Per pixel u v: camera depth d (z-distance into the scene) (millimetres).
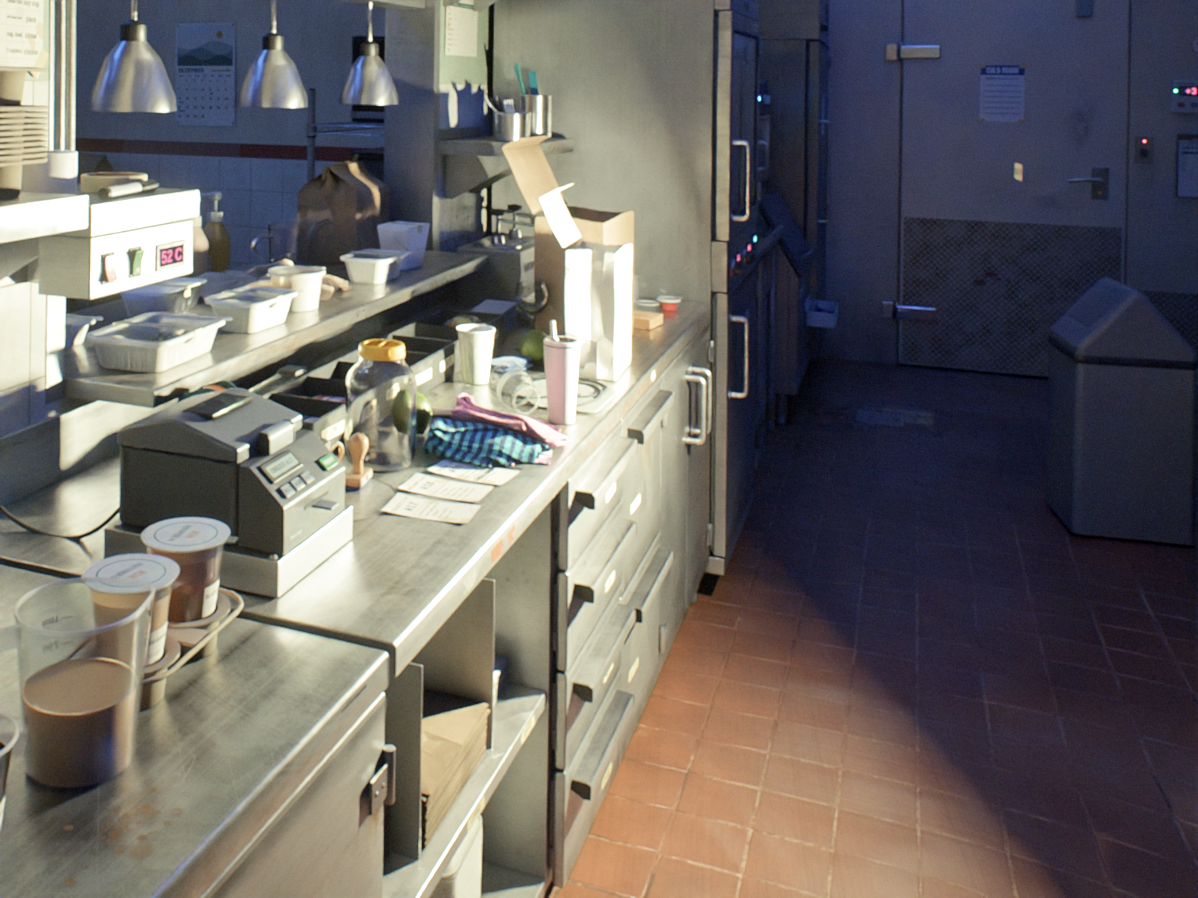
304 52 4862
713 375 3466
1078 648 3263
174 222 1713
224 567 1474
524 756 2043
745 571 3779
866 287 6681
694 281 3476
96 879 930
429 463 1960
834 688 3038
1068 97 6242
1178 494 3986
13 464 1766
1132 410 4019
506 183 3708
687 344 3096
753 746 2765
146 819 1006
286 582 1462
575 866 2331
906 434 5293
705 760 2707
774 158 6071
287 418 1617
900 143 6605
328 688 1235
